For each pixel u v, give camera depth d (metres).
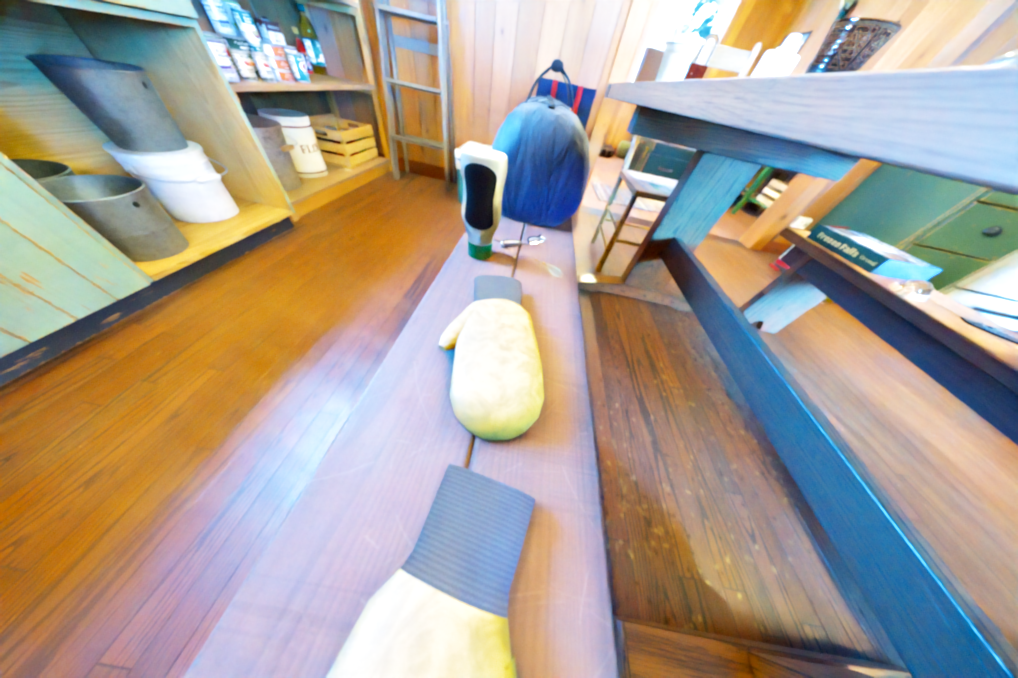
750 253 2.103
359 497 0.210
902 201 1.530
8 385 0.599
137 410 0.607
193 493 0.521
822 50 0.403
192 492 0.522
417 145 1.949
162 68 0.842
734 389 0.981
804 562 0.614
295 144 1.370
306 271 1.051
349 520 0.199
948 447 0.953
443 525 0.185
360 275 1.089
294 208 1.291
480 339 0.299
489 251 0.494
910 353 0.708
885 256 0.816
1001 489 0.859
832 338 1.367
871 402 1.059
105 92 0.716
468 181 0.396
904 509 0.752
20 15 0.720
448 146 1.777
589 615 0.184
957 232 1.390
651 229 1.068
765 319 1.248
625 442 0.755
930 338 0.680
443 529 0.183
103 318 0.726
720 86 0.316
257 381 0.703
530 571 0.196
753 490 0.717
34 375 0.623
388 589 0.157
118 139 0.790
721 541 0.616
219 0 1.059
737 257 1.988
